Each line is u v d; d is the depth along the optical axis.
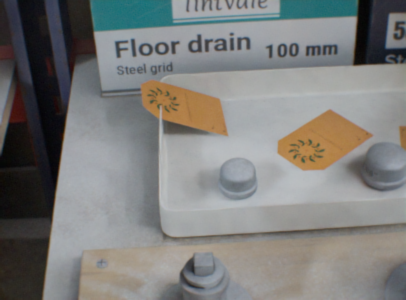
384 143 0.637
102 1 0.680
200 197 0.635
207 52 0.720
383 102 0.719
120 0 0.680
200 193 0.638
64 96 0.800
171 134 0.695
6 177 1.165
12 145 1.139
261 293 0.534
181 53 0.719
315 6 0.695
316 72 0.717
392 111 0.709
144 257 0.562
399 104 0.716
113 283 0.545
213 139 0.688
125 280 0.546
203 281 0.483
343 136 0.684
